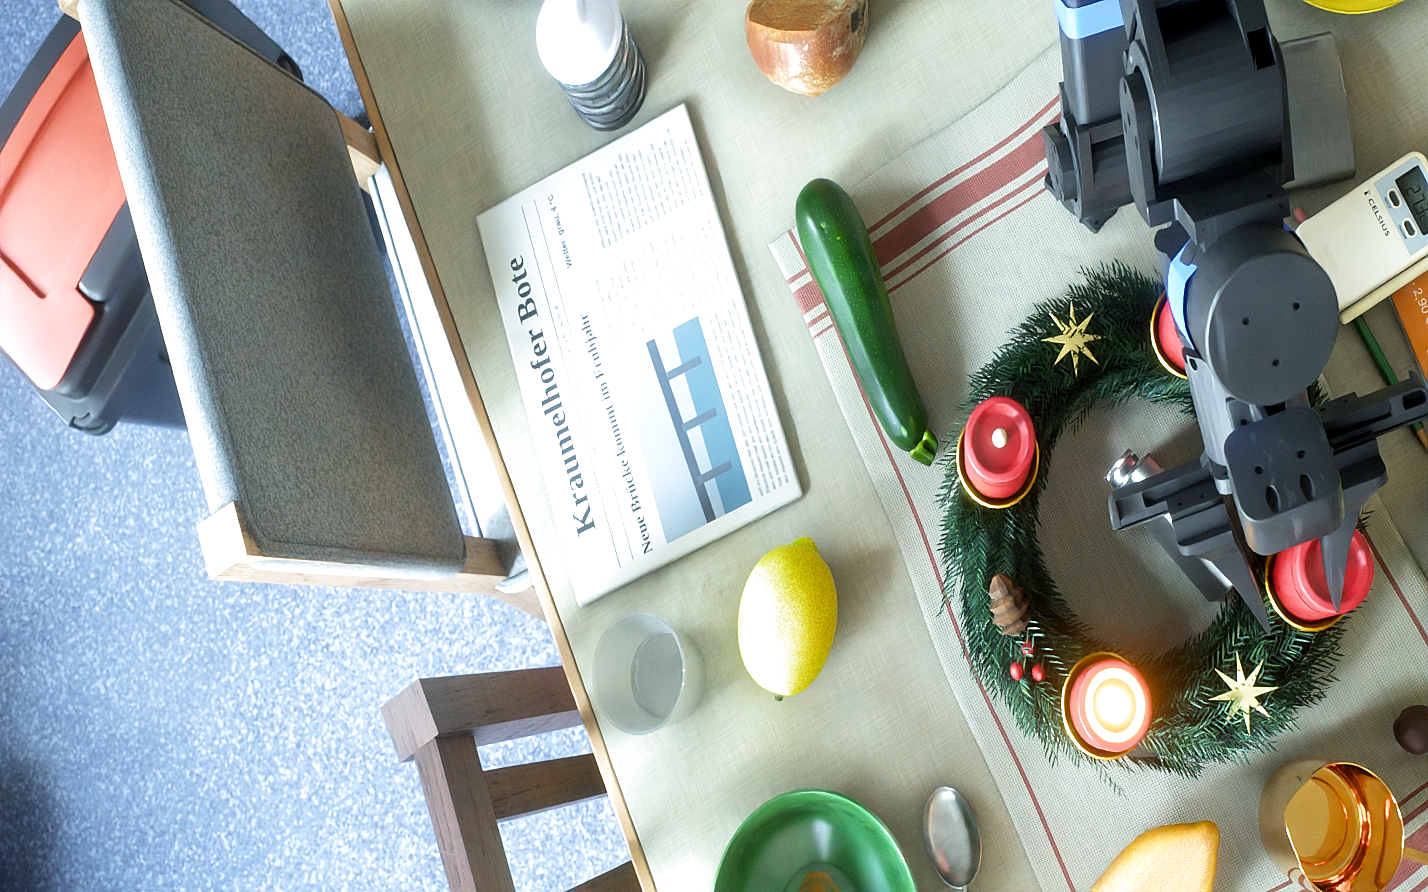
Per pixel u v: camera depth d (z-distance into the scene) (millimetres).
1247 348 642
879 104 1122
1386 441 1015
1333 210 1017
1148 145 683
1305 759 957
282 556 1026
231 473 1000
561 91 1178
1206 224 658
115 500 2039
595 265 1143
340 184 1329
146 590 2011
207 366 1016
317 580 1113
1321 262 1014
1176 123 666
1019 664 979
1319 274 629
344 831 1906
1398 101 1044
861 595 1075
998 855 1031
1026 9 1108
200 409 1009
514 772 1083
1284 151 682
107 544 2032
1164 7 674
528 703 1098
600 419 1125
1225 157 679
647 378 1122
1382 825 939
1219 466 740
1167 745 974
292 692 1947
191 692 1977
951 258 1093
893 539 1075
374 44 1218
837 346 1101
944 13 1121
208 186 1087
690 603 1100
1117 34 901
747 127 1141
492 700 1039
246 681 1963
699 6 1163
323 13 2075
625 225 1142
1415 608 995
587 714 1105
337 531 1098
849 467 1089
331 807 1914
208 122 1128
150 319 1563
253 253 1115
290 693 1947
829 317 1105
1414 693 988
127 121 1051
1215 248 657
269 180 1196
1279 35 1067
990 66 1108
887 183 1110
